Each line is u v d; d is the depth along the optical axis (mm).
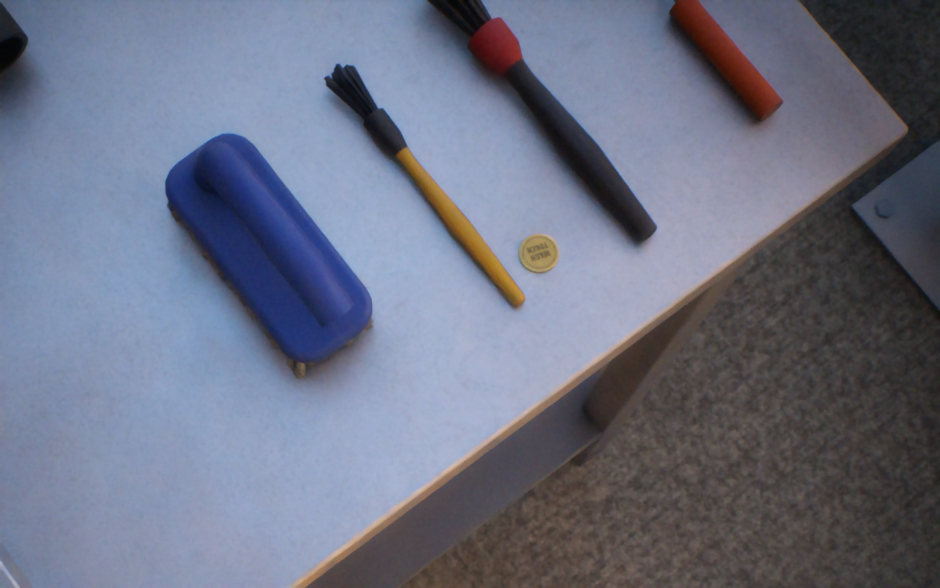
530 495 1804
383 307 909
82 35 941
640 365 1374
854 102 928
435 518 1598
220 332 908
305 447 896
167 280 914
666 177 921
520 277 911
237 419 899
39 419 900
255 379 903
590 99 930
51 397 902
